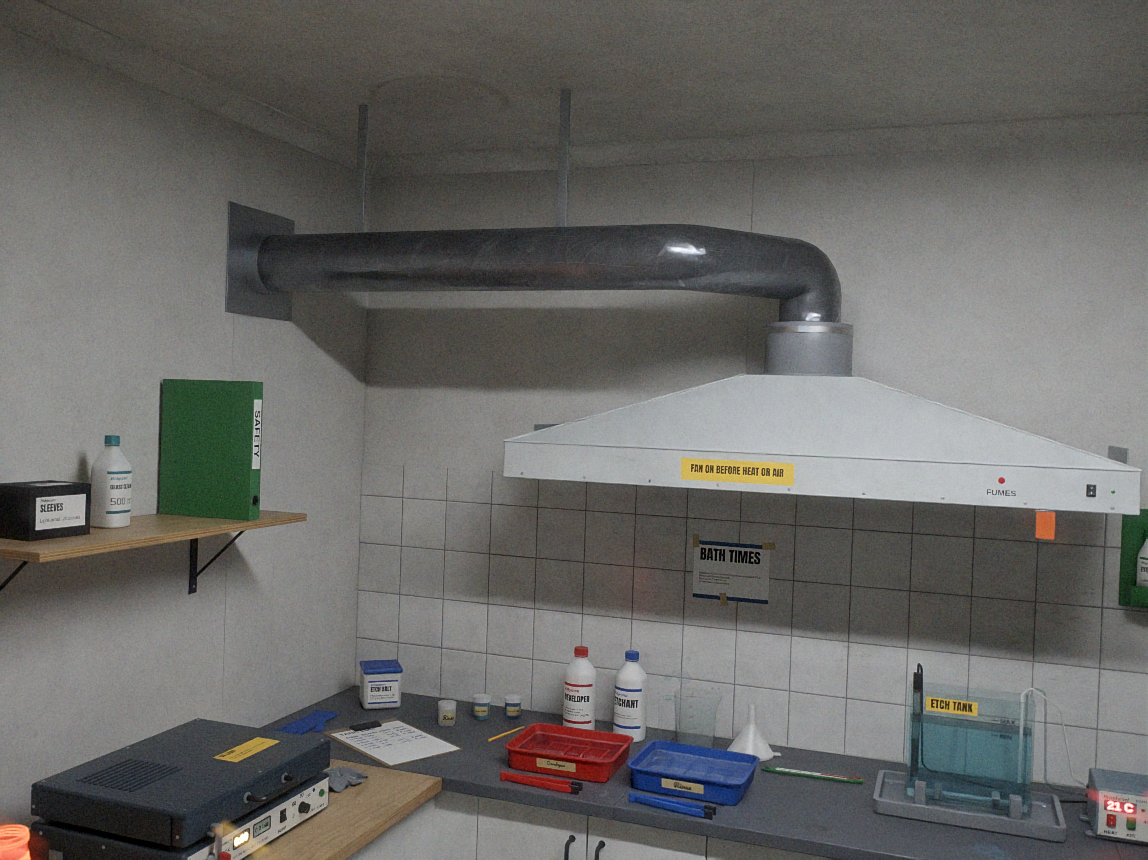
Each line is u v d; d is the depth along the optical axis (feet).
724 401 8.134
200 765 6.938
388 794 7.900
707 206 9.632
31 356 6.936
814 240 9.302
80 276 7.298
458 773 8.397
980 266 8.831
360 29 7.006
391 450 10.765
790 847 7.367
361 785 8.065
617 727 9.358
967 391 8.867
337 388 10.386
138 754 7.108
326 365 10.190
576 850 8.030
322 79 8.136
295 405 9.735
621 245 7.789
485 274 8.213
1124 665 8.442
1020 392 8.726
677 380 9.731
